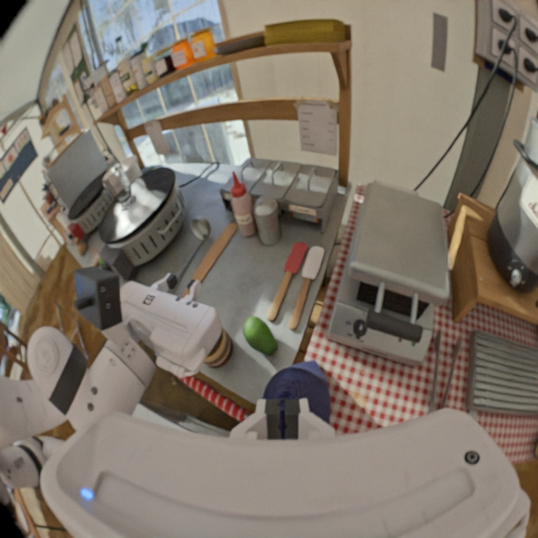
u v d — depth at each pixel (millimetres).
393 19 364
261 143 943
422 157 657
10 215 1279
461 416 72
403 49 424
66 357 146
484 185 568
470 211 442
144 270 659
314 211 582
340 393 403
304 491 56
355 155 795
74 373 145
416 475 52
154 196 619
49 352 127
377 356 430
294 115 627
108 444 57
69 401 127
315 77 632
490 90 313
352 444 76
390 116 616
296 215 641
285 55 603
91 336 1425
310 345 467
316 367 412
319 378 361
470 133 461
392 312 382
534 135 153
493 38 160
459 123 488
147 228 581
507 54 159
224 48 388
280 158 965
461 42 292
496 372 308
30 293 1856
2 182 953
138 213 585
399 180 775
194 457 67
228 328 513
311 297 529
